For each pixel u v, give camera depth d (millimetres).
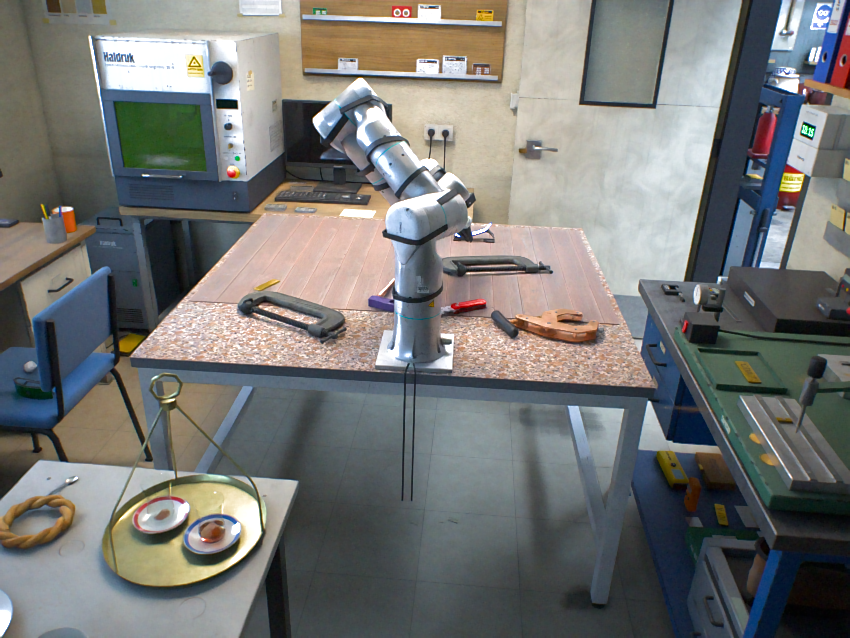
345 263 2464
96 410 2988
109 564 1262
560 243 2731
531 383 1769
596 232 3536
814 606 1590
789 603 1594
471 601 2114
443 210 1697
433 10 3267
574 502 2540
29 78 3517
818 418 1479
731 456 1436
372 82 3450
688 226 3459
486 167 3584
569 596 2137
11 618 1163
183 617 1175
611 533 1975
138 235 3183
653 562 2283
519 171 3458
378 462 2720
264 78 3112
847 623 1589
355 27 3332
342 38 3359
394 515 2449
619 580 2208
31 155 3571
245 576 1260
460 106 3464
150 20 3412
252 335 1945
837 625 1583
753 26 3065
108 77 2826
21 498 1431
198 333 1946
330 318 2025
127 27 3435
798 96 3287
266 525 1381
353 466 2692
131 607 1190
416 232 1642
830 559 1269
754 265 3638
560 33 3165
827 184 2294
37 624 1154
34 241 2734
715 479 2355
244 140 2895
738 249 4222
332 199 3225
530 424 2991
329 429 2912
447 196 1728
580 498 2562
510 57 3346
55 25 3460
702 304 1906
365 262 2479
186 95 2811
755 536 2079
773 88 3628
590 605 2114
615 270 3608
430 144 3488
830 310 1874
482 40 3310
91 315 2255
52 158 3750
